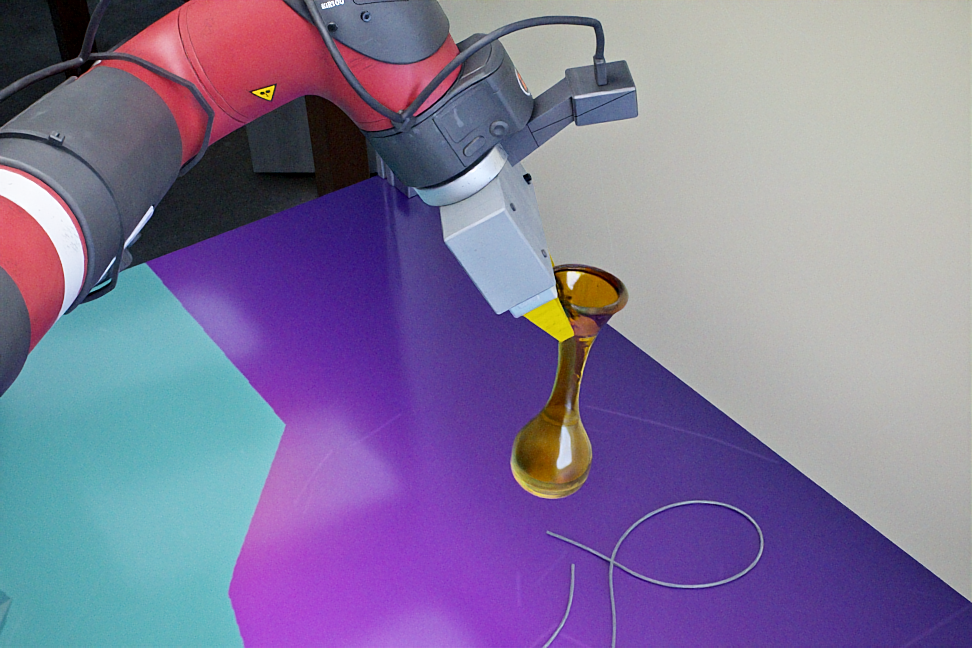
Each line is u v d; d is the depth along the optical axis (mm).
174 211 3506
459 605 1495
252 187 3574
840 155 1384
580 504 1601
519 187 1087
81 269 769
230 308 1913
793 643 1437
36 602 1526
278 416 1739
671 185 1627
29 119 817
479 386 1765
